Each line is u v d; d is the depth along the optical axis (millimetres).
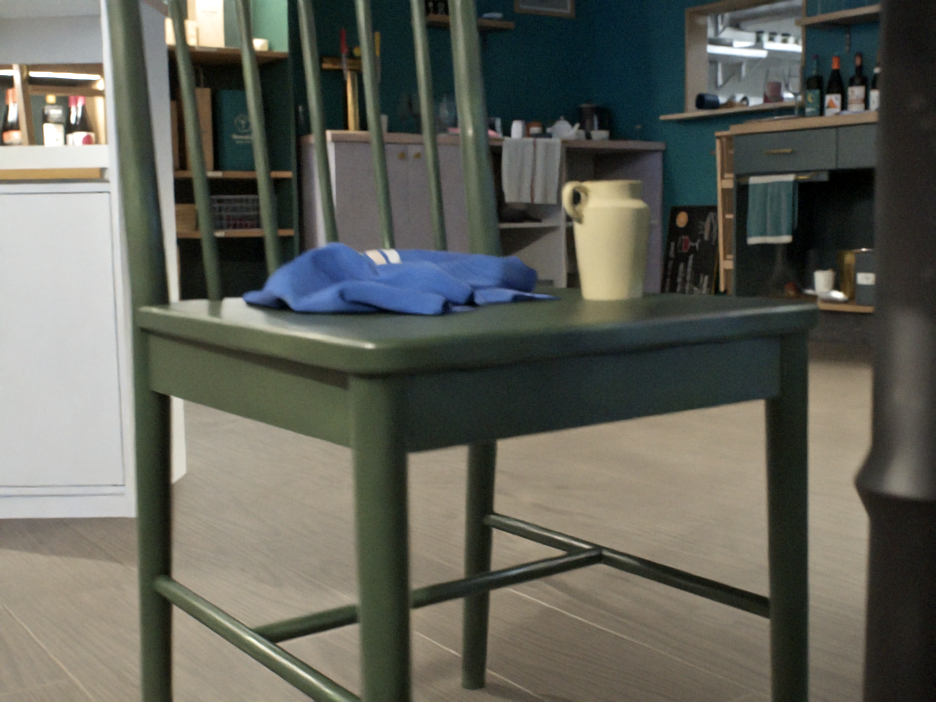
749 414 3102
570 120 6433
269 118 5263
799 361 928
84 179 2107
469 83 1236
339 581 1726
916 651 611
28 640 1502
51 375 2098
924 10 578
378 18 5706
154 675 1085
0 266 2078
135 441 1049
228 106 5115
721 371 889
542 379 787
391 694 724
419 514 2110
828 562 1778
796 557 944
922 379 596
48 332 2090
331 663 1406
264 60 5142
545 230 5892
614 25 6349
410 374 725
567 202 977
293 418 811
